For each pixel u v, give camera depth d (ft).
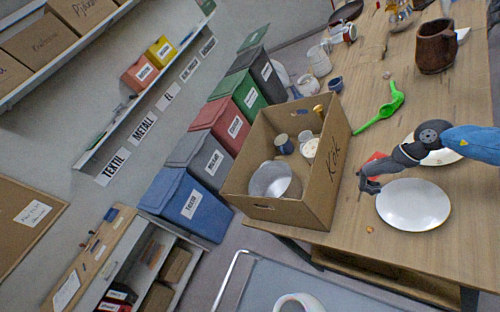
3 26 5.170
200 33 9.164
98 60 6.539
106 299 5.637
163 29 8.000
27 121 5.468
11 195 5.250
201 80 9.198
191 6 8.855
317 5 11.892
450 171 2.277
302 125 3.653
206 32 9.386
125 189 7.058
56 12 5.197
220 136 7.607
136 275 6.686
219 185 7.537
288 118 3.646
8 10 5.292
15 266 5.331
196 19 9.024
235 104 8.322
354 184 2.800
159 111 7.888
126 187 7.080
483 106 2.476
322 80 4.574
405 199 2.341
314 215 2.340
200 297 6.732
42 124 5.656
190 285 7.241
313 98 3.114
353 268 4.137
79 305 4.922
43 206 5.632
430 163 2.371
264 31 9.539
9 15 5.240
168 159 7.517
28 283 5.487
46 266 5.709
